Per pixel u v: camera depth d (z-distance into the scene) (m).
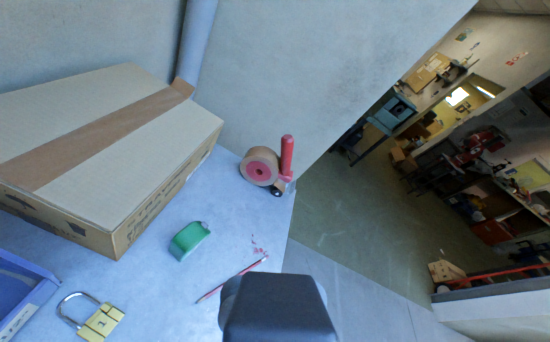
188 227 0.343
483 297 1.679
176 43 0.661
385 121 2.341
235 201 0.504
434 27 0.540
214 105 0.847
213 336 0.326
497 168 3.668
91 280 0.293
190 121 0.412
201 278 0.366
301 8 0.574
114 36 0.438
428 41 0.561
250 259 0.435
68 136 0.274
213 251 0.405
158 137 0.348
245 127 0.887
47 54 0.340
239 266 0.414
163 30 0.571
